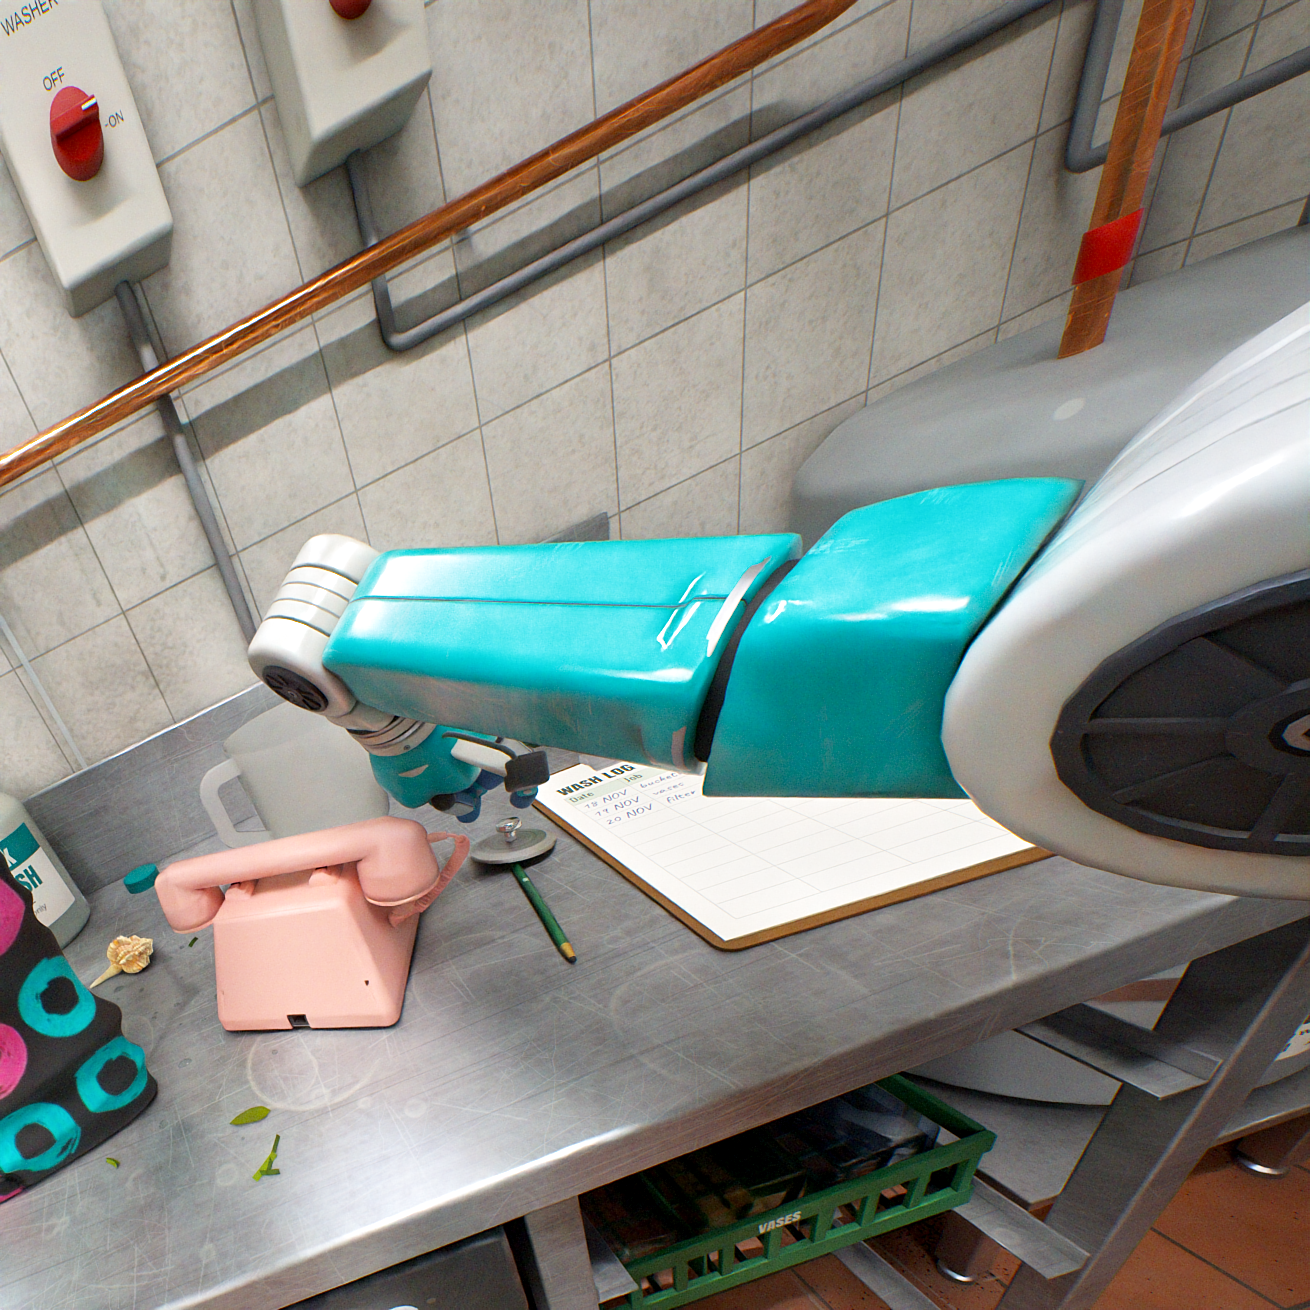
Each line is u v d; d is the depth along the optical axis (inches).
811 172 23.20
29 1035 14.97
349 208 22.02
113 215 19.64
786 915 13.55
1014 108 23.07
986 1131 21.08
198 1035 19.33
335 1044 16.46
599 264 23.71
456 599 9.39
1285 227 22.82
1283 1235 29.16
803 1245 23.25
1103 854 5.17
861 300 25.40
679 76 20.22
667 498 28.16
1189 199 24.35
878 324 25.90
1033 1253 21.38
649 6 20.56
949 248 24.93
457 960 17.11
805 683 6.21
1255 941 13.83
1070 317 17.96
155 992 22.53
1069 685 4.64
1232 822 4.49
